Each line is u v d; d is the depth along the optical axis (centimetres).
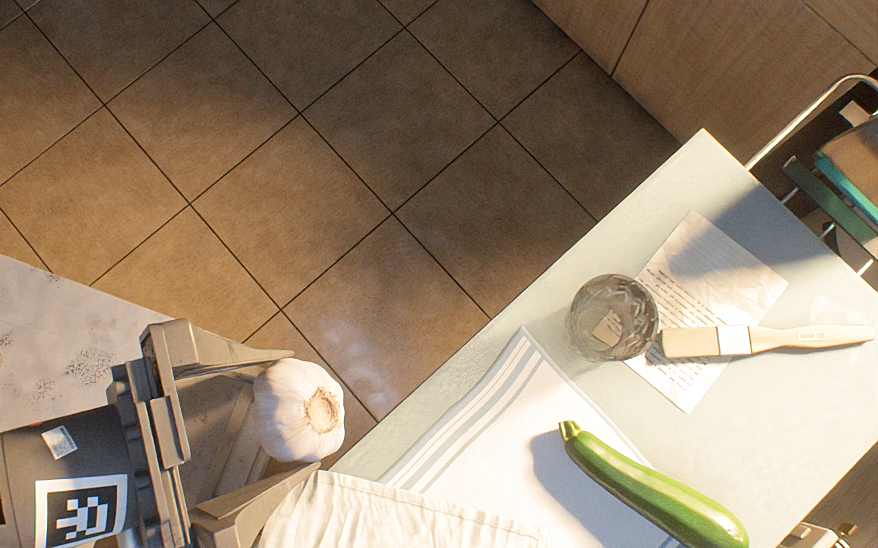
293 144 175.7
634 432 75.0
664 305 77.8
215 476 140.7
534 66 179.3
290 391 39.8
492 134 175.6
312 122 176.9
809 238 79.3
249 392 143.9
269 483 39.1
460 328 165.4
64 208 172.9
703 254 79.0
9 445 31.0
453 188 172.7
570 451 72.0
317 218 171.5
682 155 81.6
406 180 173.3
